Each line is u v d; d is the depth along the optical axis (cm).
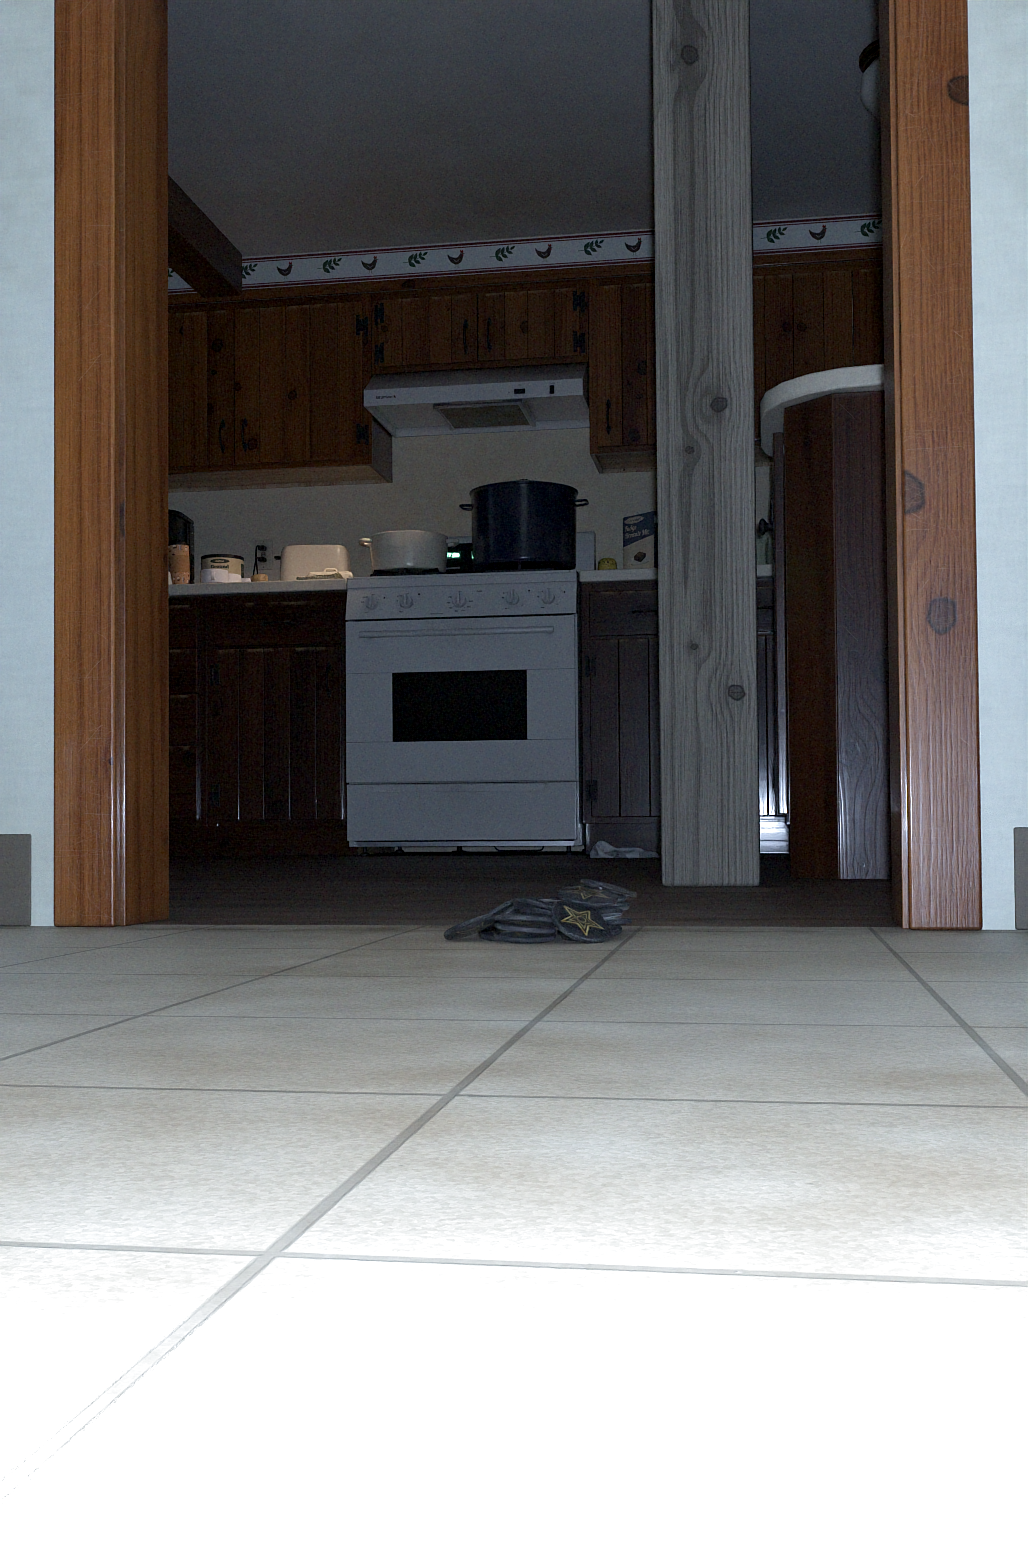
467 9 381.5
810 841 279.0
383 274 537.5
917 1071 66.4
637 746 490.5
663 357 252.4
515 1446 26.9
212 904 207.8
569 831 486.0
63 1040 78.0
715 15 252.5
